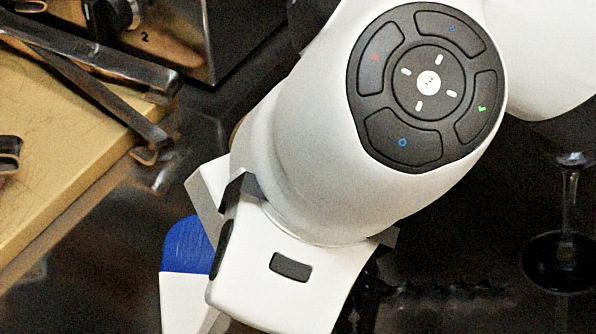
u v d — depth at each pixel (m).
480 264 1.140
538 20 0.753
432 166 0.696
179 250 1.123
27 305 1.136
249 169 0.805
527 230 1.162
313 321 0.816
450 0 0.704
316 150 0.716
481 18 0.710
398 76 0.689
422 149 0.691
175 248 1.124
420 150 0.691
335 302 0.818
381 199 0.720
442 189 0.718
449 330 1.097
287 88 0.748
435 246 1.156
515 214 1.174
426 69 0.692
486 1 0.749
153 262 1.160
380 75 0.687
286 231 0.809
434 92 0.692
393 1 0.697
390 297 1.122
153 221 1.190
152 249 1.169
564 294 1.115
